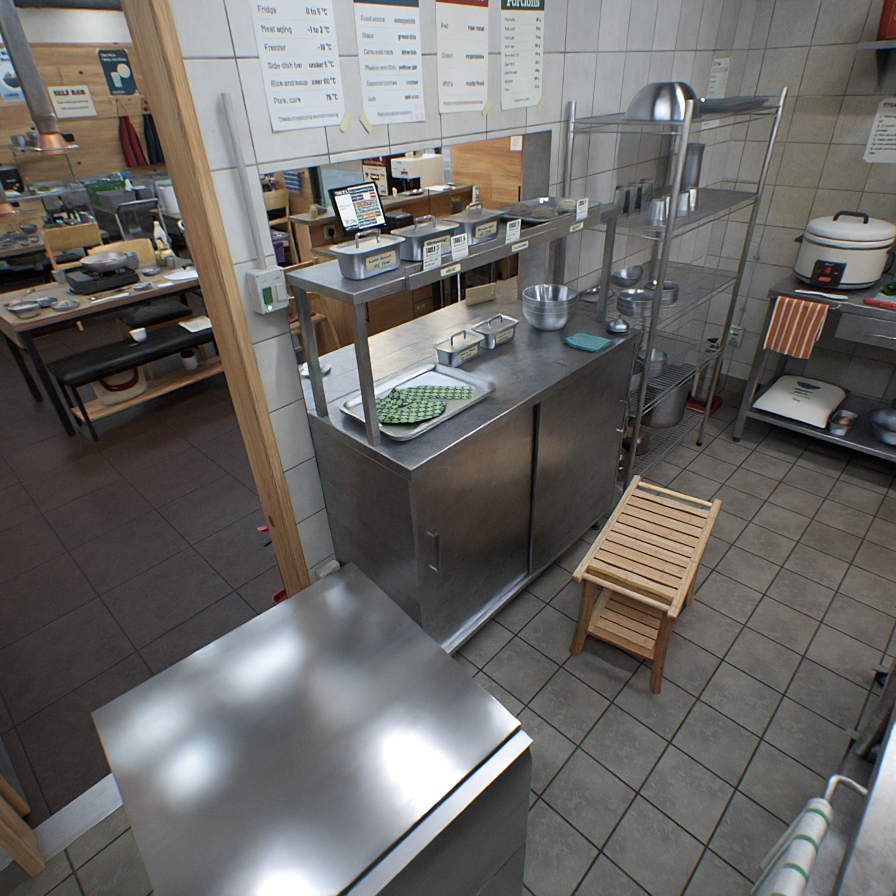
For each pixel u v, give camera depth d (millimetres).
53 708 1935
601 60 2037
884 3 2290
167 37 1073
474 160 4241
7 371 4328
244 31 1175
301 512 1766
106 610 2292
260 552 2539
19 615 2288
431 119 1593
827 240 2528
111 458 3241
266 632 1247
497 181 4178
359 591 1337
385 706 1089
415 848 890
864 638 2038
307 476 1731
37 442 3424
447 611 1823
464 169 4340
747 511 2638
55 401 3327
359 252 1278
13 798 1593
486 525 1807
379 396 1689
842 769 1531
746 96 2913
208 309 1444
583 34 1920
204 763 1011
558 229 1681
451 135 1665
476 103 1688
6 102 6164
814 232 2576
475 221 1500
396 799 948
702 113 2072
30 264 4863
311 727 1059
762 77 2835
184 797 964
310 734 1048
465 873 1065
